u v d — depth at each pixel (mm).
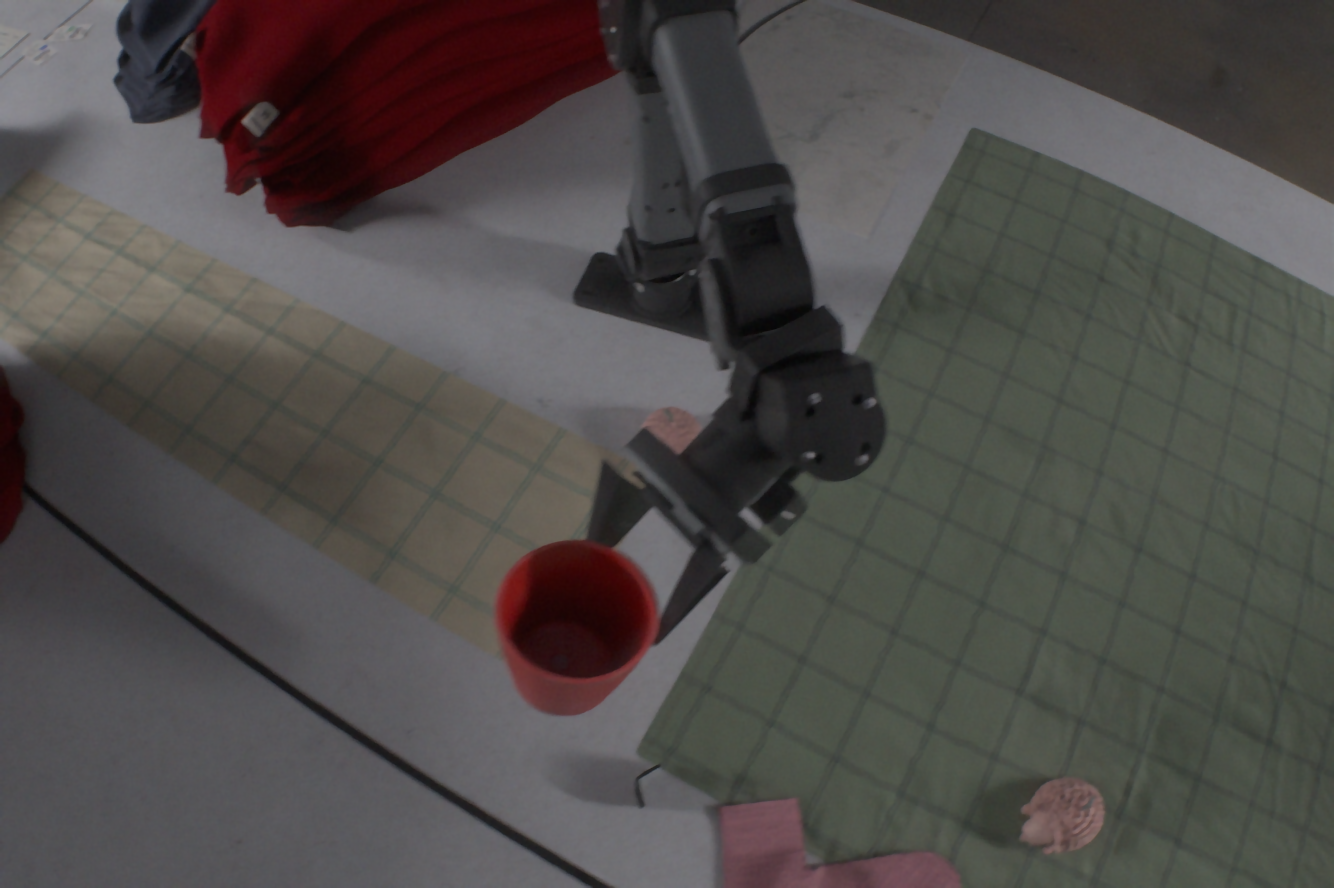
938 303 993
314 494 897
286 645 824
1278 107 2496
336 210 1051
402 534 875
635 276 915
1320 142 2424
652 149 746
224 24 905
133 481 909
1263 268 1021
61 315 1021
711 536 559
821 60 1193
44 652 819
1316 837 708
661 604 839
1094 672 795
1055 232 1044
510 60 1039
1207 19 2712
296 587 851
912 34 1223
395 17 927
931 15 2655
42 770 763
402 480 902
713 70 563
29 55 1306
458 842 741
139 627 833
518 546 867
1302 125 2459
